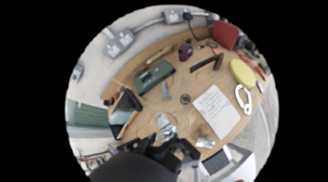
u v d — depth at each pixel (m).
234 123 0.153
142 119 0.240
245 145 0.616
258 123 0.572
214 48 0.216
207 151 0.167
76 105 0.211
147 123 0.232
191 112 0.201
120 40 0.121
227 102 0.169
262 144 0.418
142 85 0.226
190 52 0.208
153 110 0.234
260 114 0.572
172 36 0.219
